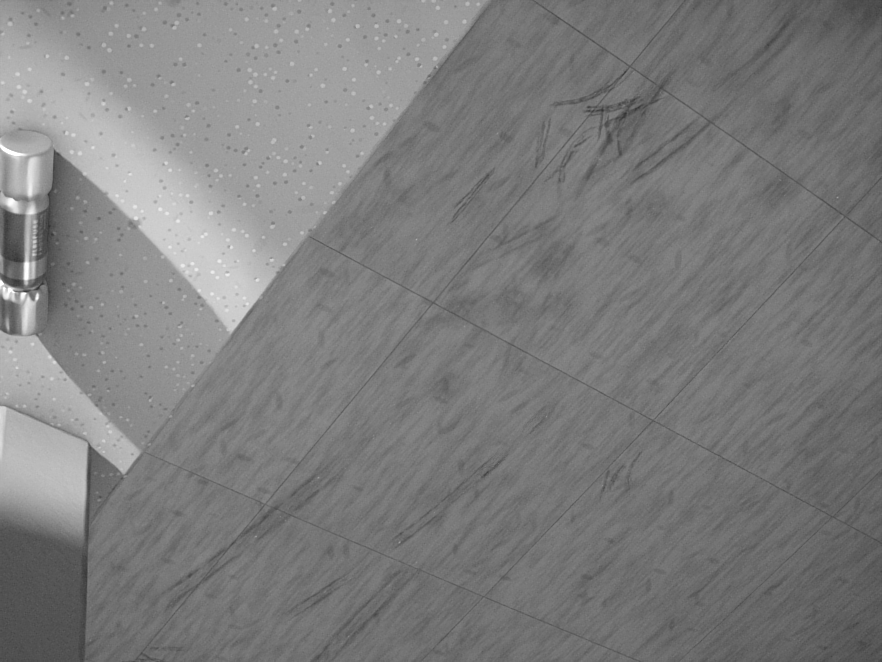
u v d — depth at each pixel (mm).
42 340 381
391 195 1359
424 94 1303
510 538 1646
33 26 331
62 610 343
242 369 1447
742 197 1426
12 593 337
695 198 1417
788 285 1500
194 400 1459
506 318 1464
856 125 1398
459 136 1334
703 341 1524
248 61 345
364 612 1677
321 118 357
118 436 404
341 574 1635
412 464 1556
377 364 1471
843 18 1327
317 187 368
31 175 338
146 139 352
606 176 1386
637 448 1598
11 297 357
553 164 1368
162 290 378
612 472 1612
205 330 388
